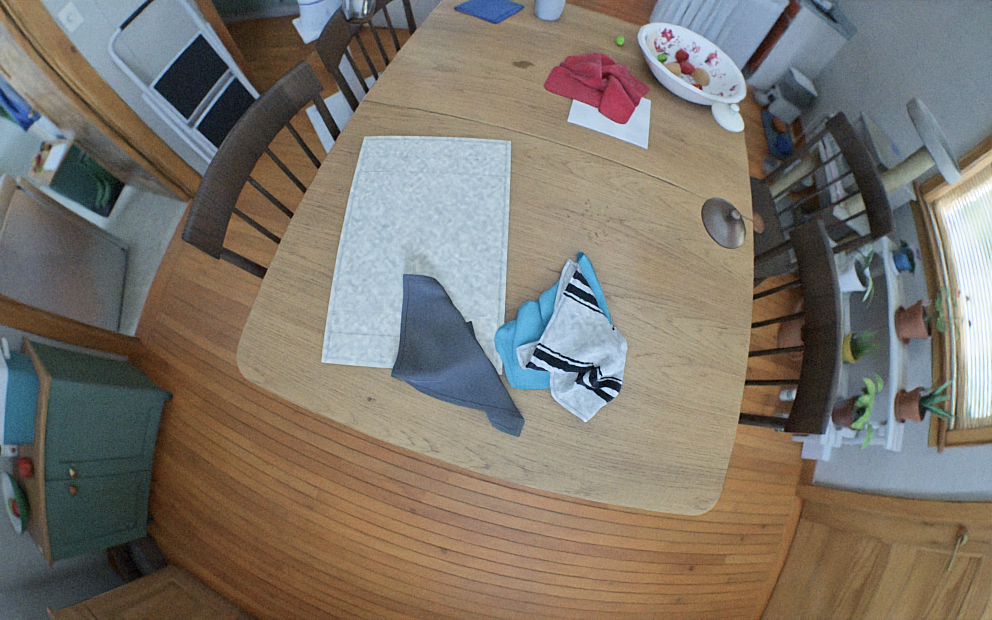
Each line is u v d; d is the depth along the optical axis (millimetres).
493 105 658
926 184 662
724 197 631
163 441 1099
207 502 1054
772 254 616
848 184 942
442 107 653
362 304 539
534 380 520
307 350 520
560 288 550
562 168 623
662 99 696
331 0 877
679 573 1065
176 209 1391
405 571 1055
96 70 522
